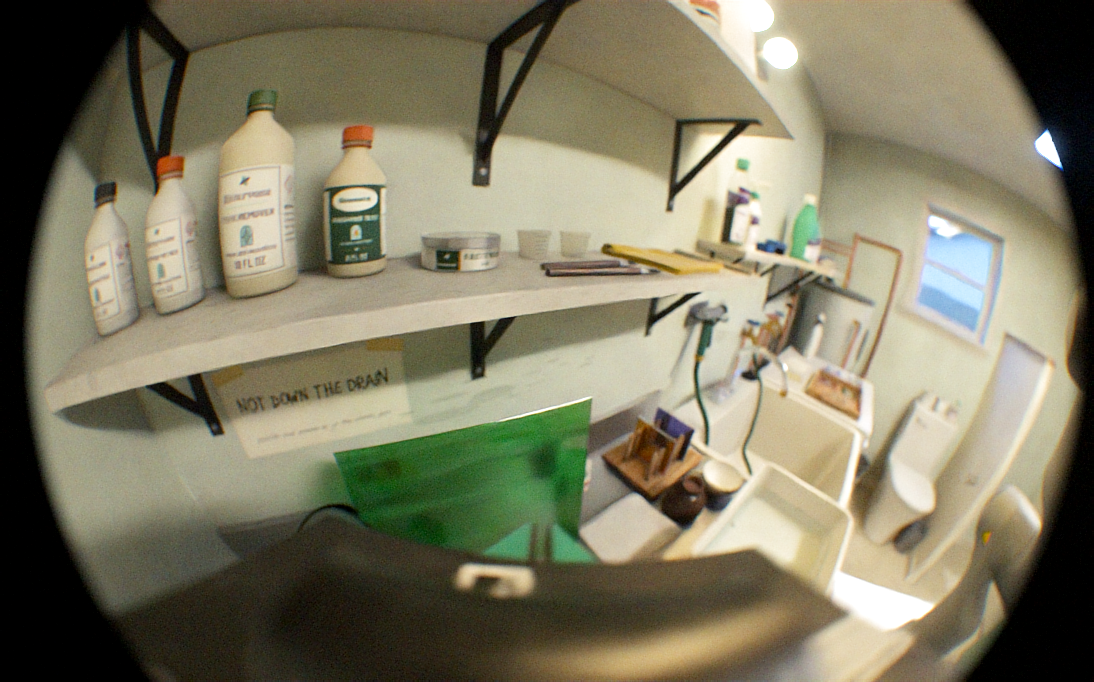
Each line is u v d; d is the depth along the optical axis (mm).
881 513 1038
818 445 908
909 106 573
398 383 392
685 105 414
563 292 257
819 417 909
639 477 622
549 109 364
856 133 1202
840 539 348
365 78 224
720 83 299
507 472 363
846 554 1038
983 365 691
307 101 198
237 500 270
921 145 780
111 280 69
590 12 200
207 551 191
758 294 1094
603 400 687
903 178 1028
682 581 52
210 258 193
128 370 66
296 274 215
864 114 933
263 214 162
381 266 257
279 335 140
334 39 178
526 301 239
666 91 375
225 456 252
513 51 298
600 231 502
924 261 1092
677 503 518
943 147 609
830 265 1075
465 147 328
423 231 342
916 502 792
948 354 957
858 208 1388
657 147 504
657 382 809
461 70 279
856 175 1325
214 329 121
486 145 331
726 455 1121
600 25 223
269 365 274
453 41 254
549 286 253
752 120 385
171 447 188
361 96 232
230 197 137
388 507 292
